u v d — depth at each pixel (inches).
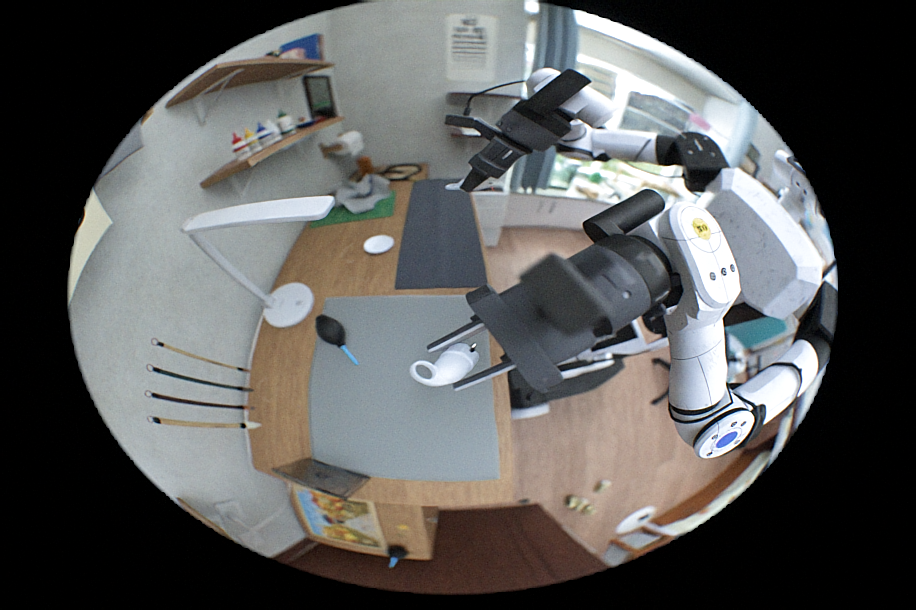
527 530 13.60
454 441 13.55
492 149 10.08
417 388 16.06
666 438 29.55
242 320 17.18
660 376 40.50
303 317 19.09
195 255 11.06
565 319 3.52
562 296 3.56
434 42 12.20
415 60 17.17
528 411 32.56
